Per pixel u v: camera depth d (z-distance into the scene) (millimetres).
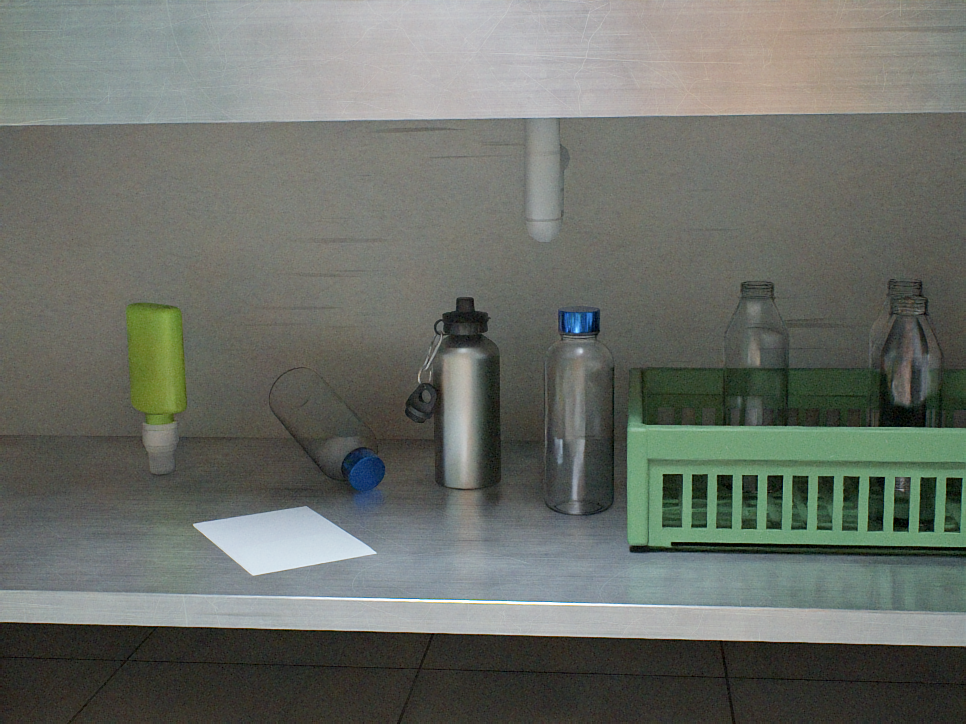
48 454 1696
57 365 1807
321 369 1770
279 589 1207
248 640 1629
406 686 1493
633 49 1062
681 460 1269
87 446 1734
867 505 1258
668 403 1549
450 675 1520
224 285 1764
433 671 1532
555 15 1064
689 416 1731
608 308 1718
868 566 1243
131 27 1100
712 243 1691
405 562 1273
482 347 1494
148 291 1776
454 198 1714
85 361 1802
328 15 1082
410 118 1089
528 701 1451
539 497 1478
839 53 1047
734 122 1662
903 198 1657
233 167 1736
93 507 1466
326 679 1514
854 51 1045
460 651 1587
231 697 1472
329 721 1410
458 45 1075
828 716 1405
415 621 1180
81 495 1512
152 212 1757
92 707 1452
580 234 1705
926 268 1669
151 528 1389
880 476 1252
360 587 1209
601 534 1348
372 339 1756
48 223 1774
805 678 1498
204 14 1092
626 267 1707
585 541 1327
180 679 1520
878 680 1490
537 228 1393
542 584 1209
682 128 1670
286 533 1360
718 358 1715
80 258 1778
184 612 1201
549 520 1396
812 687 1475
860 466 1253
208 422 1799
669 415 1734
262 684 1504
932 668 1520
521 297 1727
